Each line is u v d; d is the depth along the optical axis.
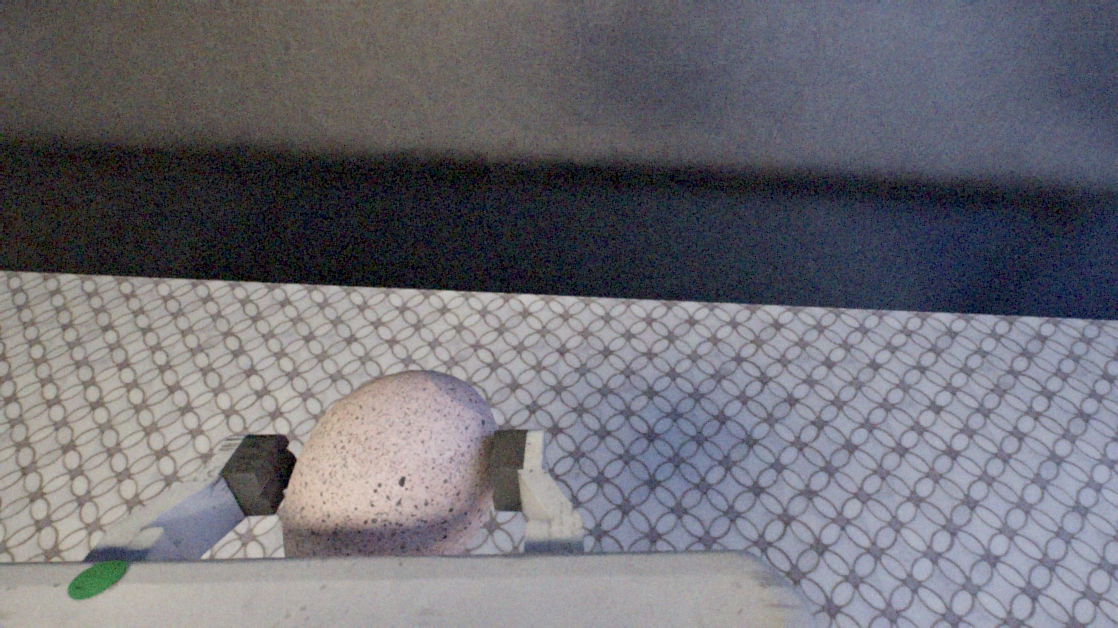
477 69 0.509
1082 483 0.451
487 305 0.573
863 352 0.531
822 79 0.491
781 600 0.102
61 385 0.520
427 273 0.755
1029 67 0.468
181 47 0.514
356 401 0.152
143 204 0.689
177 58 0.524
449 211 0.657
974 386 0.507
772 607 0.101
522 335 0.549
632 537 0.430
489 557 0.113
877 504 0.443
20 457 0.477
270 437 0.155
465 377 0.520
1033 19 0.438
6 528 0.440
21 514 0.447
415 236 0.697
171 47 0.515
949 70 0.475
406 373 0.162
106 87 0.556
